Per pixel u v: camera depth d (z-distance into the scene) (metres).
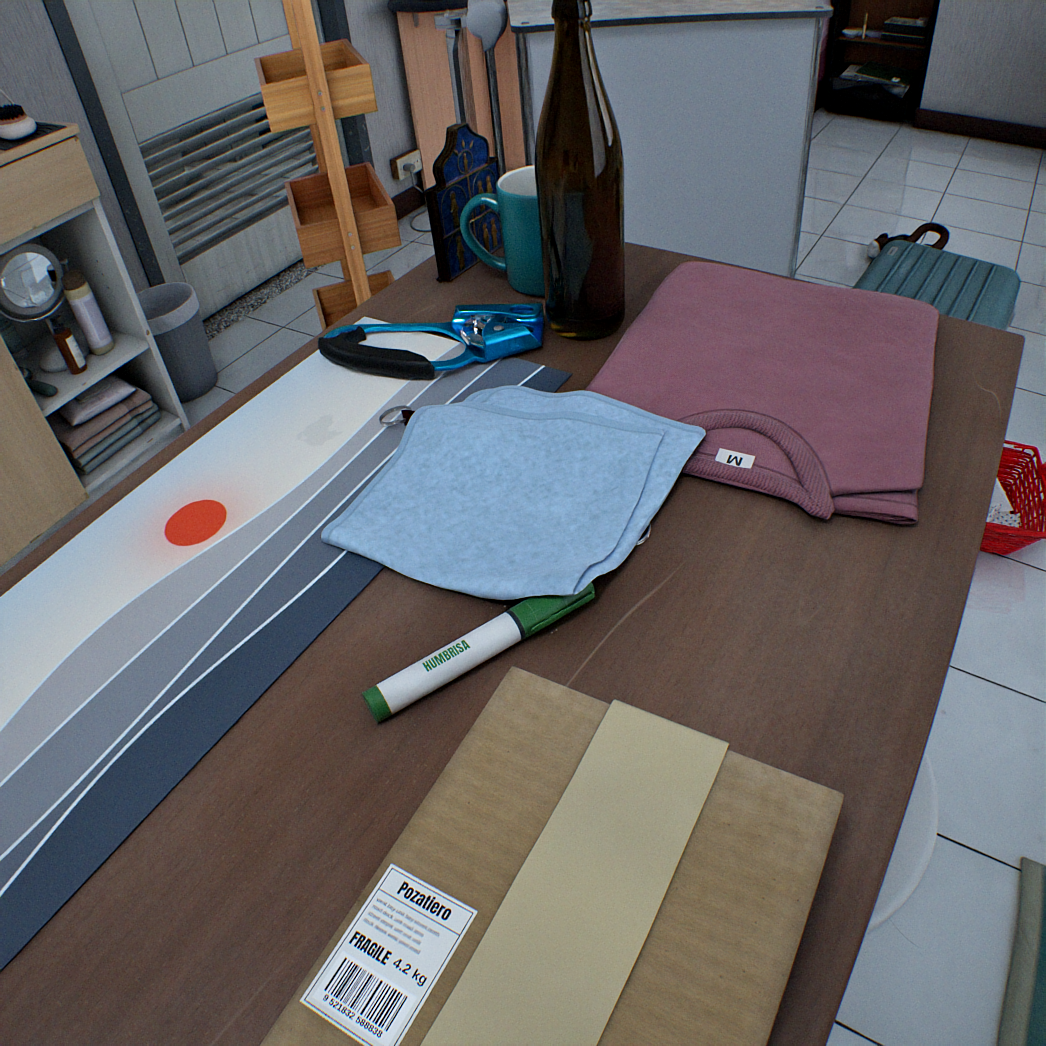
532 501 0.496
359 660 0.420
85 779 0.372
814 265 2.253
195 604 0.457
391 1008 0.229
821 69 3.289
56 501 1.559
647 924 0.244
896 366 0.555
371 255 2.519
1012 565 1.361
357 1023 0.226
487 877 0.261
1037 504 1.351
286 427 0.581
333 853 0.341
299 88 1.165
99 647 0.436
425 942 0.244
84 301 1.551
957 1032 0.839
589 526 0.474
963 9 2.808
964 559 0.437
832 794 0.272
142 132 1.895
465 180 0.703
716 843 0.263
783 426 0.526
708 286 0.658
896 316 0.602
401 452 0.540
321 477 0.534
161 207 2.046
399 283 0.742
